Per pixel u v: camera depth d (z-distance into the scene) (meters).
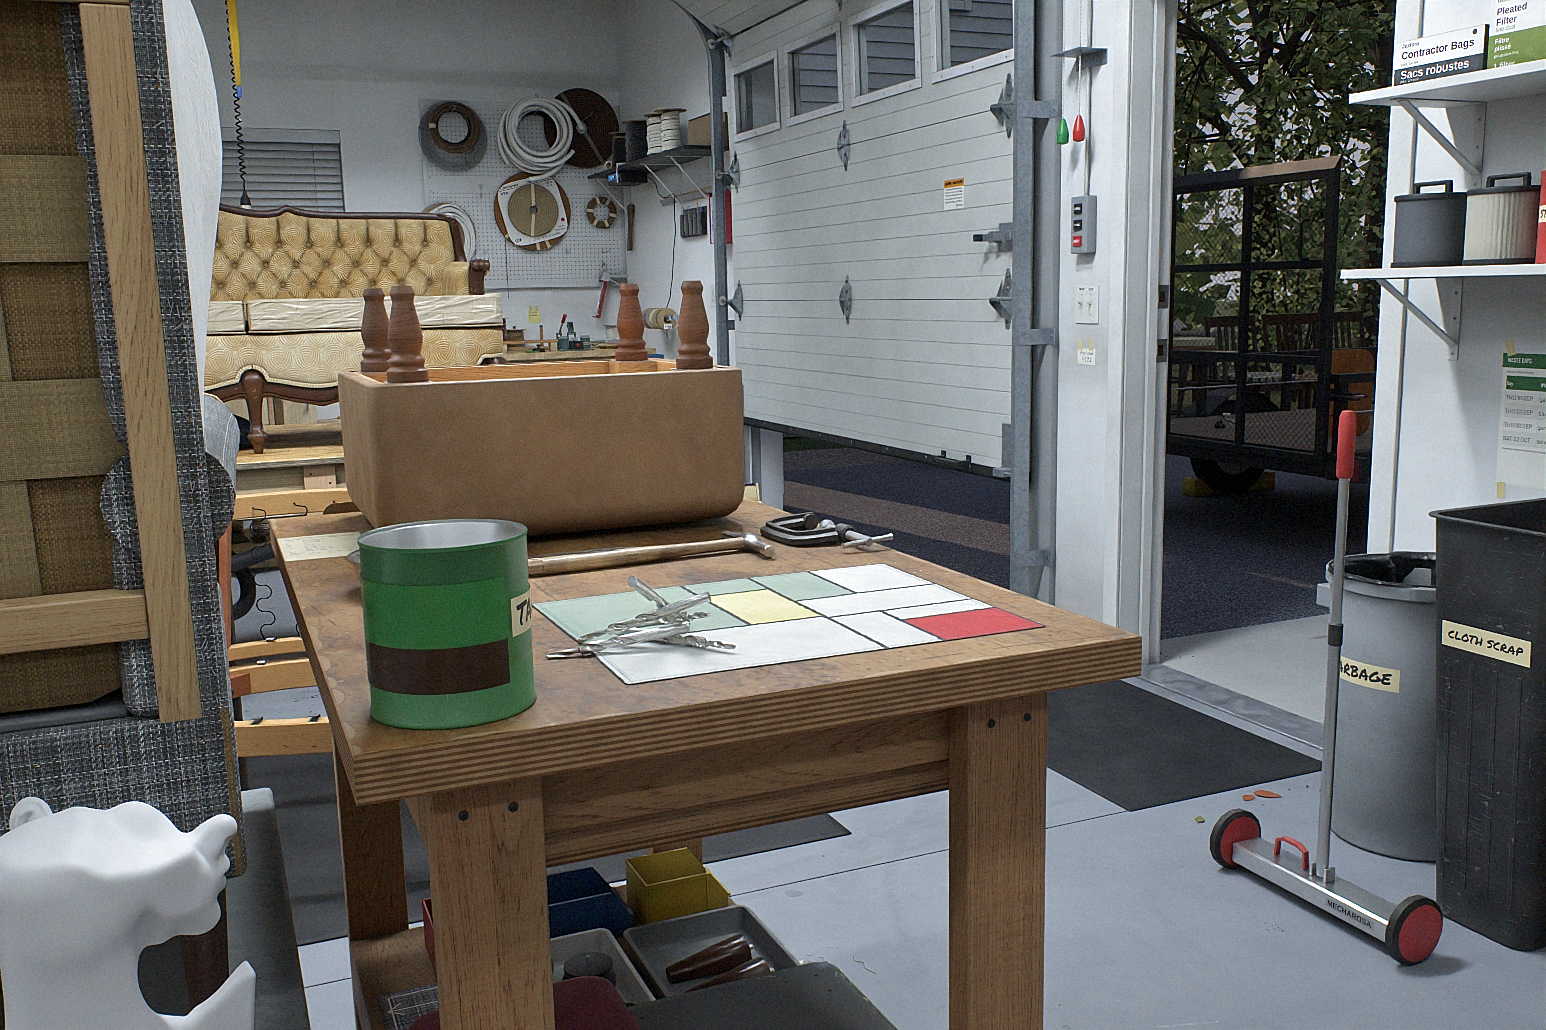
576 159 8.053
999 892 1.270
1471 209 2.601
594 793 1.128
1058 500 4.291
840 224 5.381
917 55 4.682
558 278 8.148
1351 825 2.774
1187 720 3.586
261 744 2.578
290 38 7.378
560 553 1.651
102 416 1.175
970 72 4.399
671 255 7.522
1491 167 2.772
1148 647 4.095
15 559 1.183
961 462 4.601
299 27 7.388
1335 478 5.534
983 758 1.239
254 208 7.466
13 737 1.208
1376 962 2.308
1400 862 2.700
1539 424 2.722
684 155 6.792
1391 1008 2.162
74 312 1.147
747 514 1.930
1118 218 3.873
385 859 2.032
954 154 4.541
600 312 8.227
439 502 1.662
